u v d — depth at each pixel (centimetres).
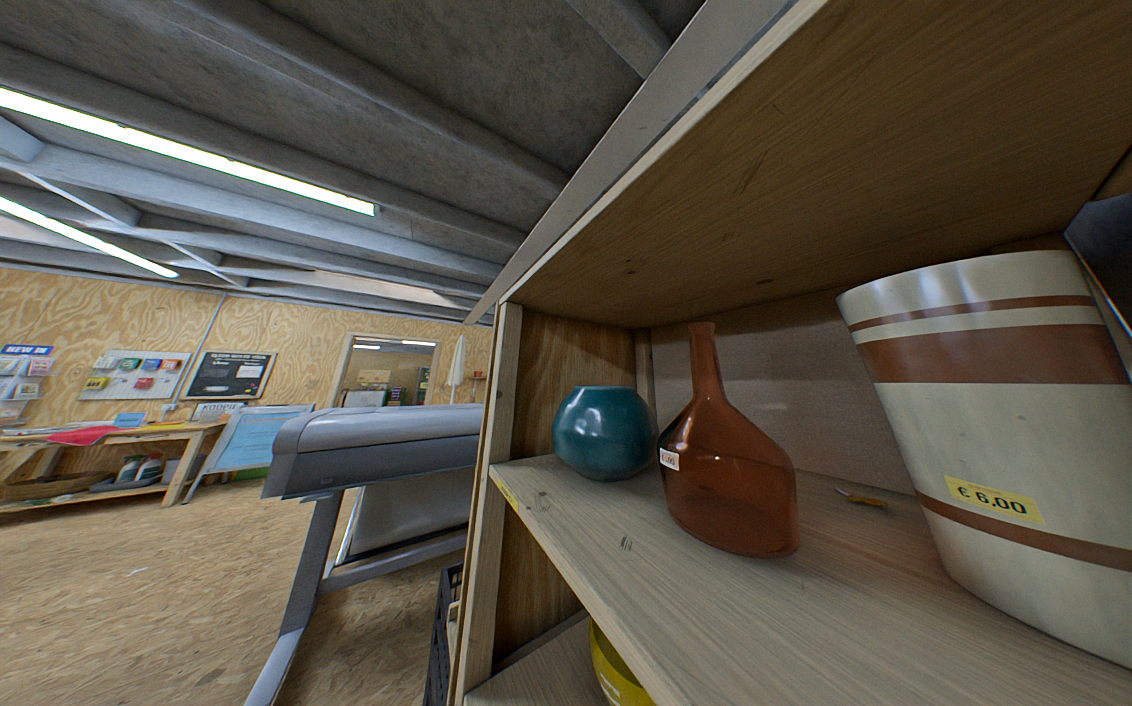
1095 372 12.0
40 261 189.9
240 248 171.6
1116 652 10.4
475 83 84.7
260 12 66.3
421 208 134.1
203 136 94.8
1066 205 18.3
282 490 82.9
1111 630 10.5
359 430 93.5
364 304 295.7
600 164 98.0
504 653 33.8
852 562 16.3
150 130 87.9
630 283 33.8
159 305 230.2
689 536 18.9
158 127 89.0
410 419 104.6
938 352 15.0
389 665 82.6
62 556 130.6
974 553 13.6
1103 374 12.0
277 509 179.7
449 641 37.6
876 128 13.0
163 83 85.8
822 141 13.7
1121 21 9.1
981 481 13.4
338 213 152.3
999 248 23.4
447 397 344.1
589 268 29.4
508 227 162.5
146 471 197.6
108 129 83.3
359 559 121.6
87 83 82.6
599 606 13.3
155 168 120.9
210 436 229.2
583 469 27.5
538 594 37.8
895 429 17.4
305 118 96.8
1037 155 14.4
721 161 15.0
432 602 106.2
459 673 29.7
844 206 18.7
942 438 14.8
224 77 83.9
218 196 132.4
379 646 88.5
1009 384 13.1
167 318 231.0
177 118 92.1
